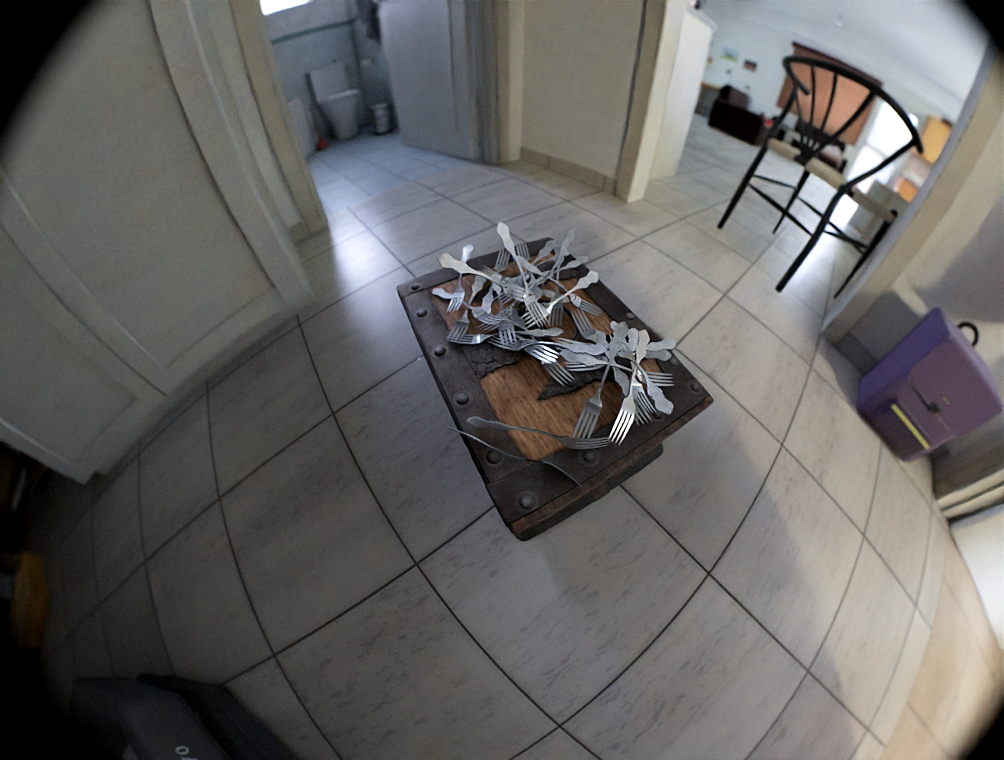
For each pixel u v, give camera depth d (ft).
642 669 1.049
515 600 1.274
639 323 1.478
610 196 3.688
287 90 5.270
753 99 11.842
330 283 2.569
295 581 1.208
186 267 1.223
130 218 0.728
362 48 5.310
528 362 1.332
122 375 1.085
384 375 1.985
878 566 1.107
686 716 0.860
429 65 3.361
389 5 2.661
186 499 1.334
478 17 2.362
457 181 3.896
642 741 0.807
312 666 0.954
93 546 0.817
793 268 2.432
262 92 1.573
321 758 0.627
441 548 1.406
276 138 2.046
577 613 1.236
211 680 0.703
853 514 1.372
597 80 2.656
